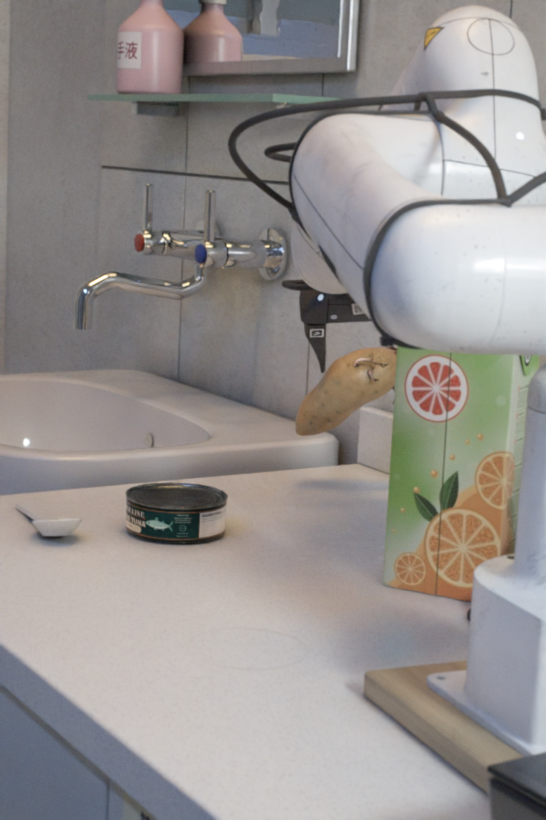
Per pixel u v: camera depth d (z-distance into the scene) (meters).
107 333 2.097
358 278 0.804
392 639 1.009
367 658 0.970
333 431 1.630
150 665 0.938
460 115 0.965
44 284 2.285
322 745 0.826
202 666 0.941
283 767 0.795
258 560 1.184
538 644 0.773
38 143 2.275
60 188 2.216
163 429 1.722
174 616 1.036
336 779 0.783
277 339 1.717
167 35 1.780
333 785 0.775
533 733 0.781
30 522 1.266
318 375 1.649
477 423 1.076
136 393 1.804
